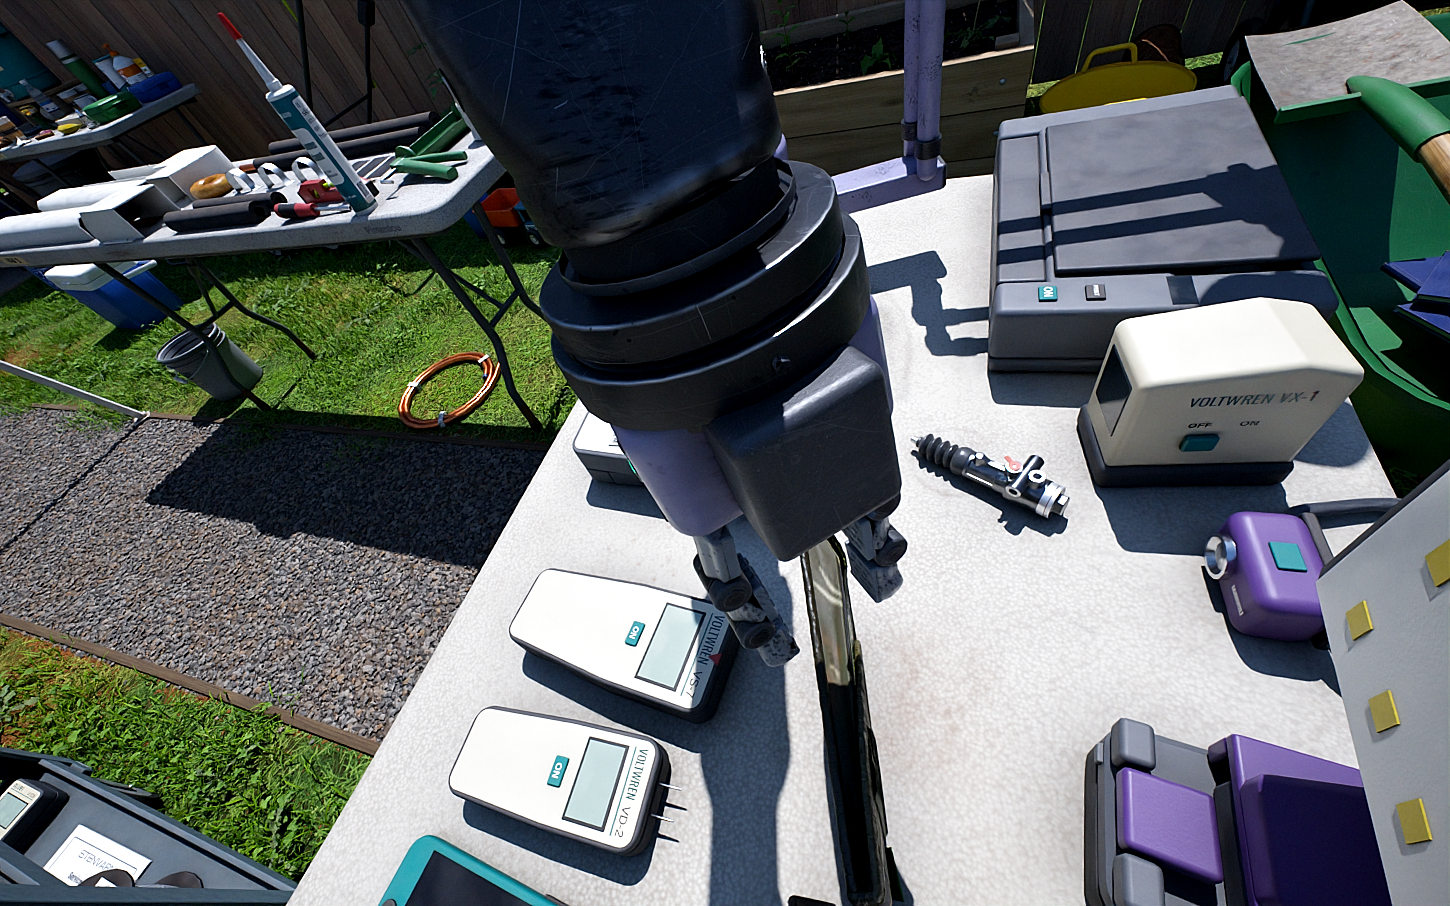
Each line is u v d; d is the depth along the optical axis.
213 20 3.064
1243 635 0.315
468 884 0.326
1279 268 0.408
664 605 0.384
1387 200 0.924
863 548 0.190
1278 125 0.956
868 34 2.090
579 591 0.408
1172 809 0.232
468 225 2.915
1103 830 0.250
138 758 1.371
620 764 0.331
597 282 0.139
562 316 0.107
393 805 0.378
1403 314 0.809
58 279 2.974
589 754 0.339
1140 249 0.420
